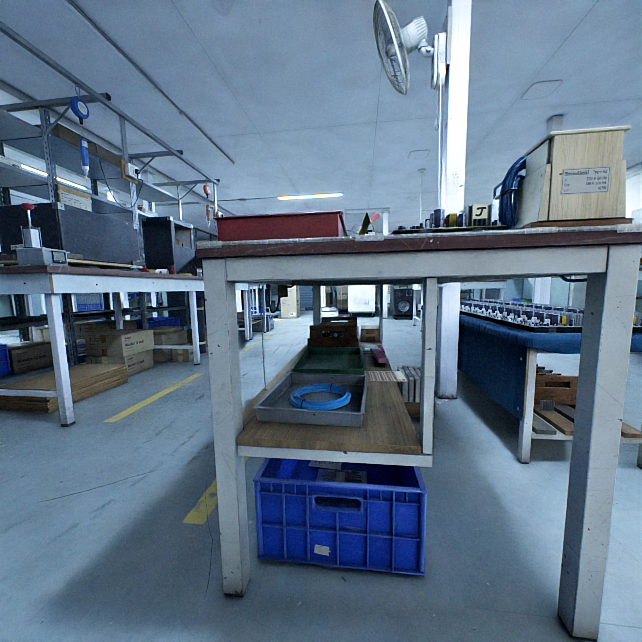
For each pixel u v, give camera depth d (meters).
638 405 1.675
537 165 0.530
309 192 5.215
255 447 0.625
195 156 3.740
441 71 1.616
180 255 3.141
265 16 1.842
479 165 4.180
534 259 0.505
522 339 1.093
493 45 2.096
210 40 2.011
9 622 0.625
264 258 0.566
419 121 3.041
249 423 0.686
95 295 6.995
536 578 0.698
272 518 0.743
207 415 1.645
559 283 5.053
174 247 3.040
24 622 0.625
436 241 0.510
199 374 2.456
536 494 0.978
